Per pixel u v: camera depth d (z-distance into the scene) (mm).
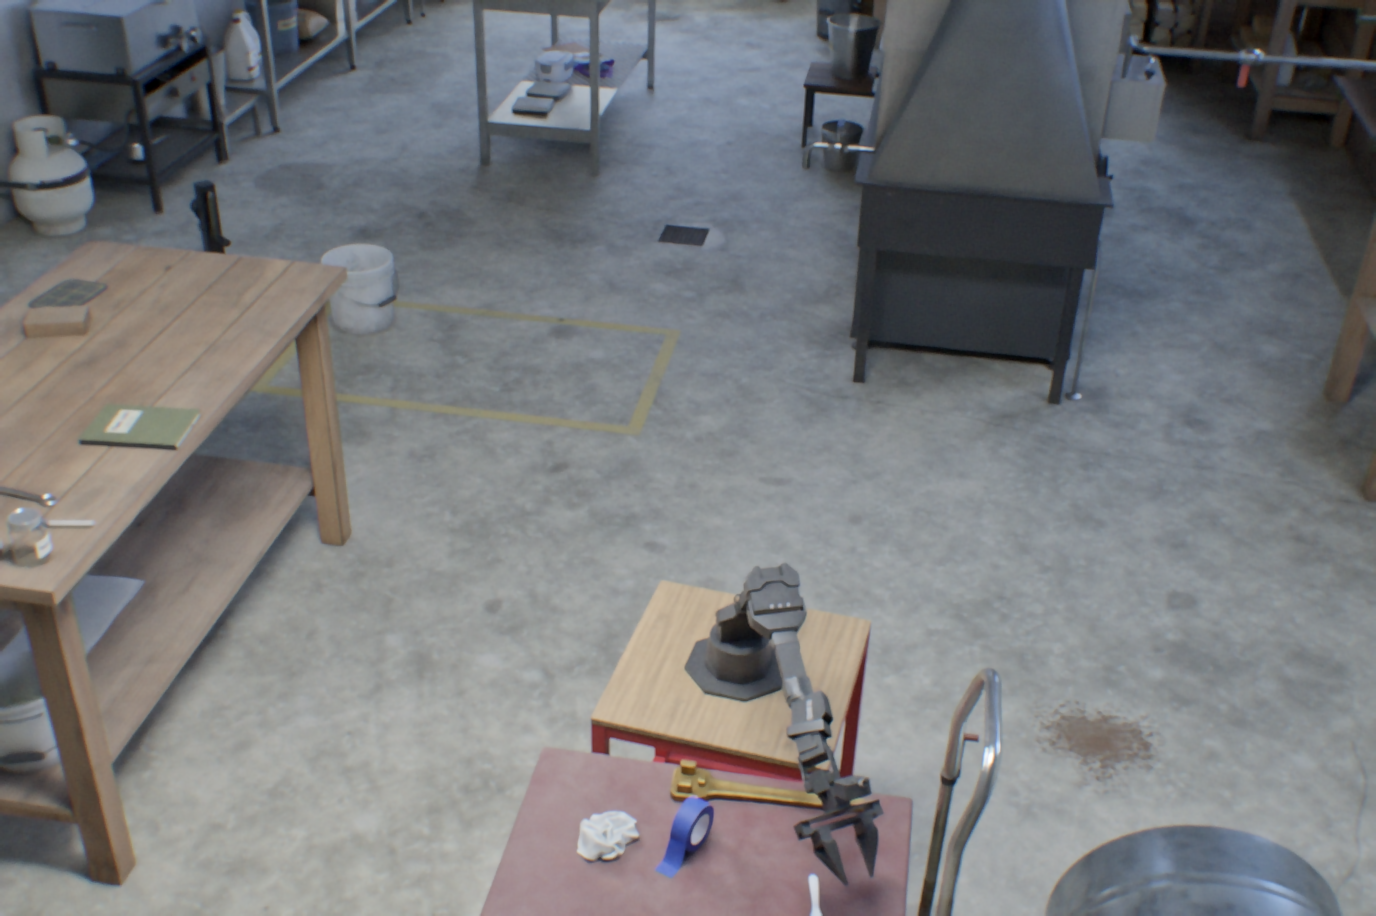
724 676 2954
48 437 3237
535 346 5516
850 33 7163
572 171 7046
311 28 7884
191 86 6598
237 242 6226
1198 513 4697
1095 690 3948
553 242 6332
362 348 5458
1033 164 4815
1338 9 8114
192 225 6361
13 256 6037
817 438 5015
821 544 4483
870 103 8051
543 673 3934
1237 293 6117
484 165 7076
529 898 2480
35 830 3406
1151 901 2584
